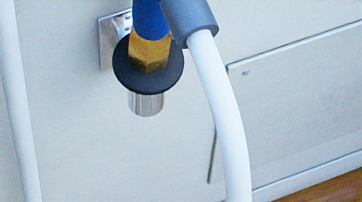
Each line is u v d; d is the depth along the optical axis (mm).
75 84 918
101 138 1032
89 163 1071
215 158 1179
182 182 1216
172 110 1041
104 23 845
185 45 664
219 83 646
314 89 1122
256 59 1005
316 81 1106
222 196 1310
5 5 689
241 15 930
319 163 1349
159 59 798
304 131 1216
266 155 1234
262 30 970
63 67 885
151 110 878
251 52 1000
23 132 849
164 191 1218
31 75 875
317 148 1298
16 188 1054
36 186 954
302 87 1105
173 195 1241
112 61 827
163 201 1245
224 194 1307
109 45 878
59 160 1037
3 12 694
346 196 1398
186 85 1005
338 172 1398
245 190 682
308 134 1230
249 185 683
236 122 650
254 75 1034
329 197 1396
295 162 1309
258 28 963
